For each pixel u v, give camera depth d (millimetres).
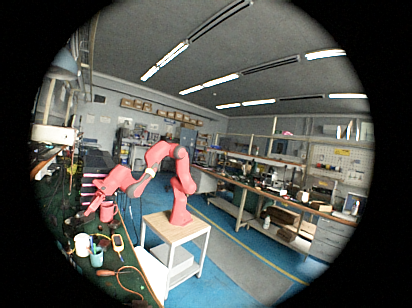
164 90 5440
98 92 4376
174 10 1787
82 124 4240
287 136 2447
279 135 2558
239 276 1389
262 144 6284
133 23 2102
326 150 1933
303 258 1737
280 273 1461
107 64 3733
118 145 4227
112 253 629
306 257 1650
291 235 1928
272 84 3515
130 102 4747
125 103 4656
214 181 3288
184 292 1128
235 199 3201
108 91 4544
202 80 4047
